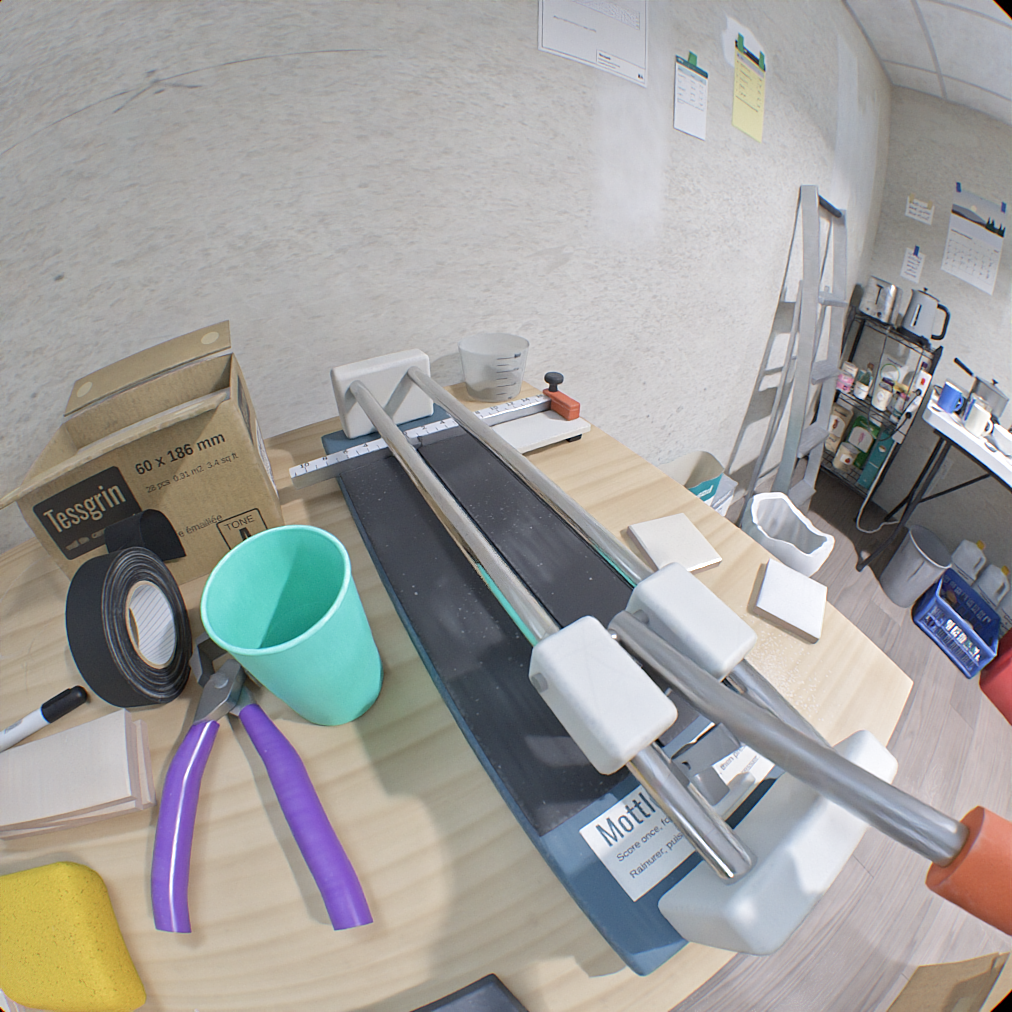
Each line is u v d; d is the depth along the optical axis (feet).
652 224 1.884
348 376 1.177
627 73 1.217
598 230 1.760
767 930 0.197
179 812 0.440
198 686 0.693
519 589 0.593
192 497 0.805
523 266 1.701
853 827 0.255
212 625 0.485
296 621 0.741
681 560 0.961
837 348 3.373
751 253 2.444
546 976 0.337
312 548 0.651
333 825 0.524
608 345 2.271
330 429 1.516
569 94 1.221
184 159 0.763
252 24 0.537
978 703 2.281
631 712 0.416
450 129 1.155
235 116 0.762
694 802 0.347
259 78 0.707
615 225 1.785
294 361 1.434
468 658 0.715
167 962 0.231
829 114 1.843
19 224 0.485
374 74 0.884
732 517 5.008
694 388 3.031
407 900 0.437
